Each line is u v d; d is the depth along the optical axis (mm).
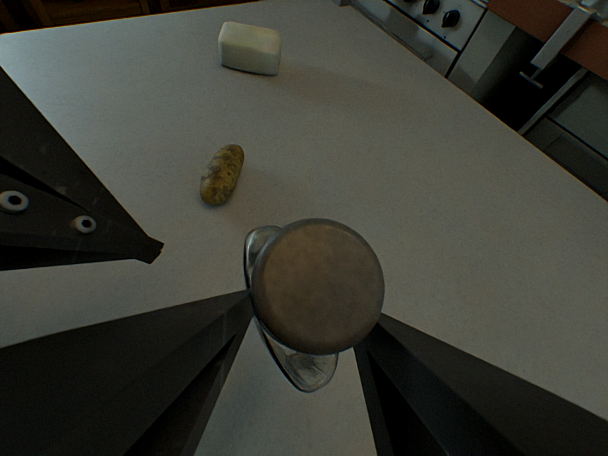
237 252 337
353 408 273
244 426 253
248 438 249
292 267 64
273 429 255
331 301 63
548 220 445
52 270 295
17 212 58
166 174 378
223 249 336
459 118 551
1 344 256
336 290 64
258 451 246
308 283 63
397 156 467
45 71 442
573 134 680
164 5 1418
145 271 309
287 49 582
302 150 441
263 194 386
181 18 580
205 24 583
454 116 552
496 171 487
